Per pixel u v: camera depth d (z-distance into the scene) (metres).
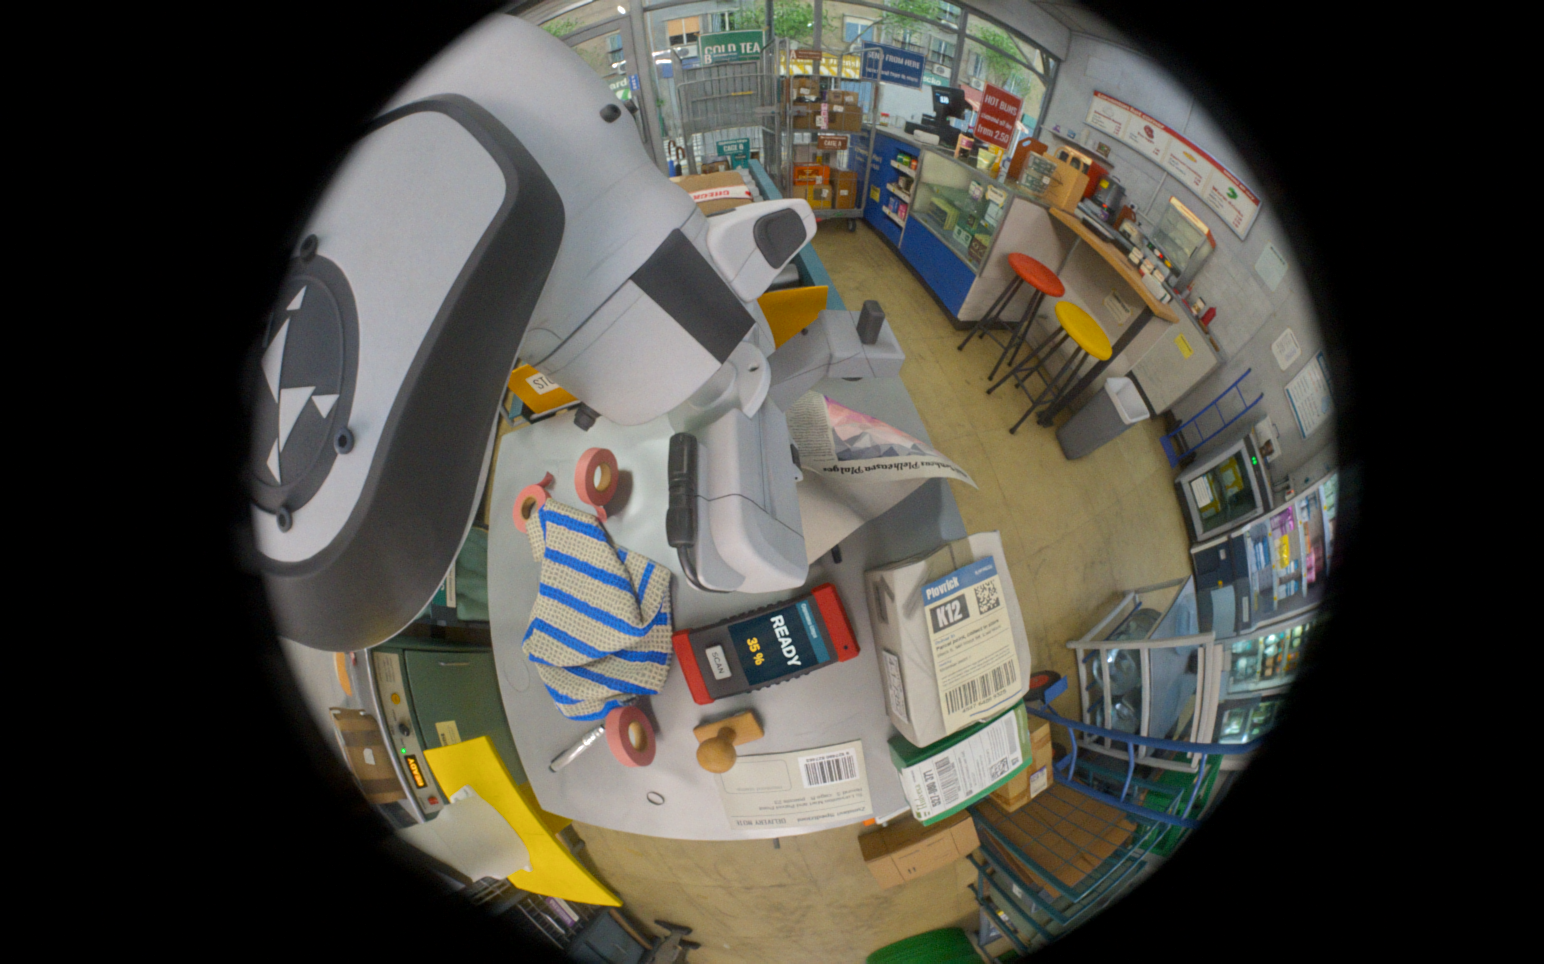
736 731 0.210
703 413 0.153
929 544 0.299
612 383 0.089
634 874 0.381
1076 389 1.054
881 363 0.136
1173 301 0.835
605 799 0.166
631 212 0.059
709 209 0.254
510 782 0.142
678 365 0.094
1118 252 0.670
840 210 1.776
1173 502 1.103
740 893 0.398
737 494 0.117
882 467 0.269
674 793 0.184
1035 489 1.165
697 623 0.267
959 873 0.380
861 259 1.836
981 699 0.163
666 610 0.265
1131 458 1.239
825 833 0.599
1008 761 0.148
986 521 1.111
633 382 0.091
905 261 1.797
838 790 0.192
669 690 0.237
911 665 0.181
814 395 0.325
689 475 0.110
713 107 1.200
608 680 0.215
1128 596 0.840
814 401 0.317
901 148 1.203
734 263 0.093
